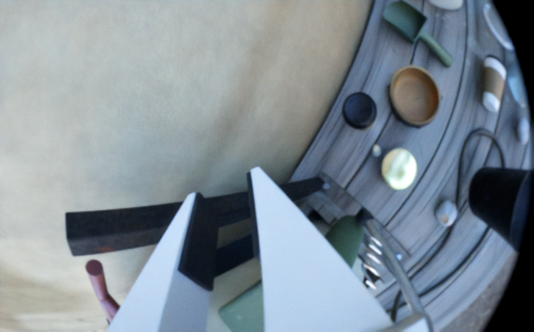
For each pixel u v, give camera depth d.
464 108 0.109
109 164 0.178
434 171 0.181
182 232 0.052
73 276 0.245
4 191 0.109
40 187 0.138
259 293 0.094
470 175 0.103
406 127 0.233
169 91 0.170
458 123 0.127
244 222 0.498
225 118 0.231
